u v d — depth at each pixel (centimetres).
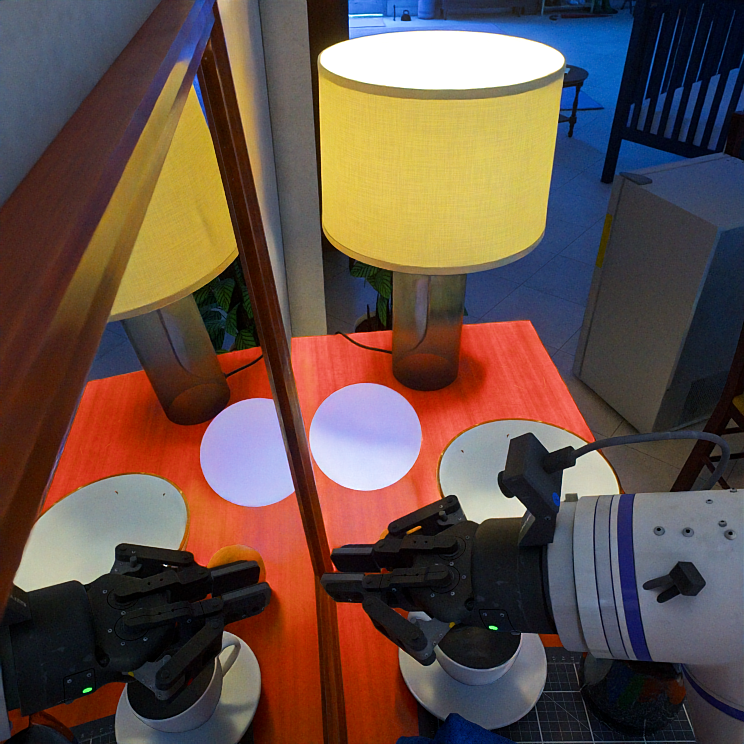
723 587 35.7
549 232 383.2
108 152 17.4
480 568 43.3
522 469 37.4
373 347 119.2
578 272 346.4
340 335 122.3
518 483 37.6
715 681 38.8
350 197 83.4
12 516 10.1
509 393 108.5
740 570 35.5
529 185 81.7
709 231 197.2
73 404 12.7
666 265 215.8
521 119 75.4
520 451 38.8
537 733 66.4
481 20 867.5
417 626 44.6
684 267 209.2
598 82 628.9
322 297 219.4
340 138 80.4
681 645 37.4
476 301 325.4
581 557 39.5
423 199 78.7
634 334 237.7
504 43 92.8
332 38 281.1
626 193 223.9
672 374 227.3
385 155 77.1
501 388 109.6
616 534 39.3
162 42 27.8
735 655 36.5
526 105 74.8
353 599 49.8
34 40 17.9
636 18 380.9
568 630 40.2
